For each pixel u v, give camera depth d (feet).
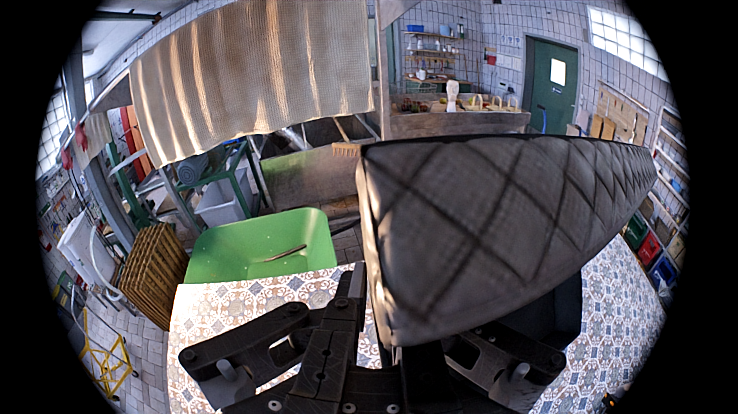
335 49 1.663
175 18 5.330
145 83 1.104
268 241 4.136
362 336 1.434
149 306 2.330
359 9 1.462
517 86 10.077
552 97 8.403
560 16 4.075
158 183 4.620
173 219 7.069
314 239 4.136
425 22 9.995
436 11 9.560
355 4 1.424
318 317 0.259
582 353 0.702
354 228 6.308
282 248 4.228
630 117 2.690
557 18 4.383
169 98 1.371
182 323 1.347
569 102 7.230
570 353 0.794
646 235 2.116
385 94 3.419
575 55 5.177
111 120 6.345
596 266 1.362
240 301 1.661
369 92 1.993
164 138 1.572
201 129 1.673
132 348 2.091
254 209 6.594
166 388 1.738
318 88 1.831
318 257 3.776
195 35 1.109
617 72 2.445
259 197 6.531
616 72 2.514
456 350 0.230
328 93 1.905
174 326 1.289
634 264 0.955
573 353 0.772
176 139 1.630
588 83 4.806
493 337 0.174
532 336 0.696
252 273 3.877
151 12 3.185
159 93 1.286
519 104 10.458
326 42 1.616
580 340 0.830
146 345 2.510
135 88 1.069
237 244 4.004
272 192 4.837
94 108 0.772
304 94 1.860
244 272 3.852
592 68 4.054
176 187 4.146
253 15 1.234
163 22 4.965
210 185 5.896
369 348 1.350
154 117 1.378
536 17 5.780
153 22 4.001
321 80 1.800
